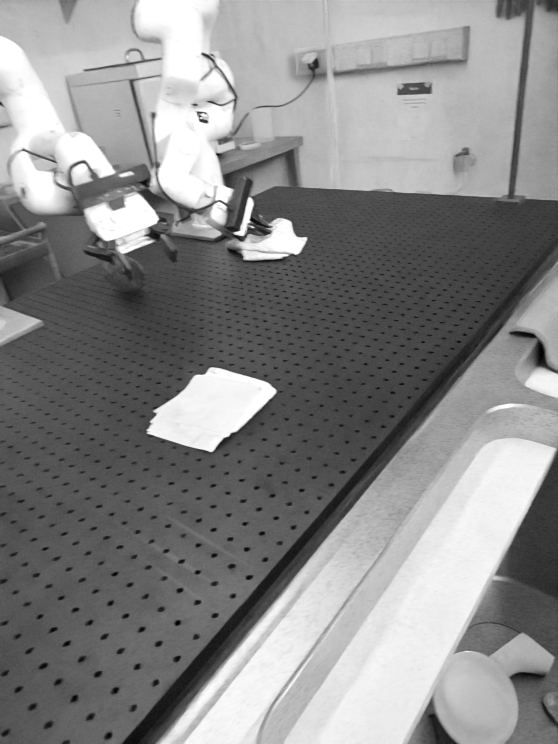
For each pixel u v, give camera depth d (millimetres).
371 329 933
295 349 909
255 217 1298
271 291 1131
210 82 1355
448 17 1896
